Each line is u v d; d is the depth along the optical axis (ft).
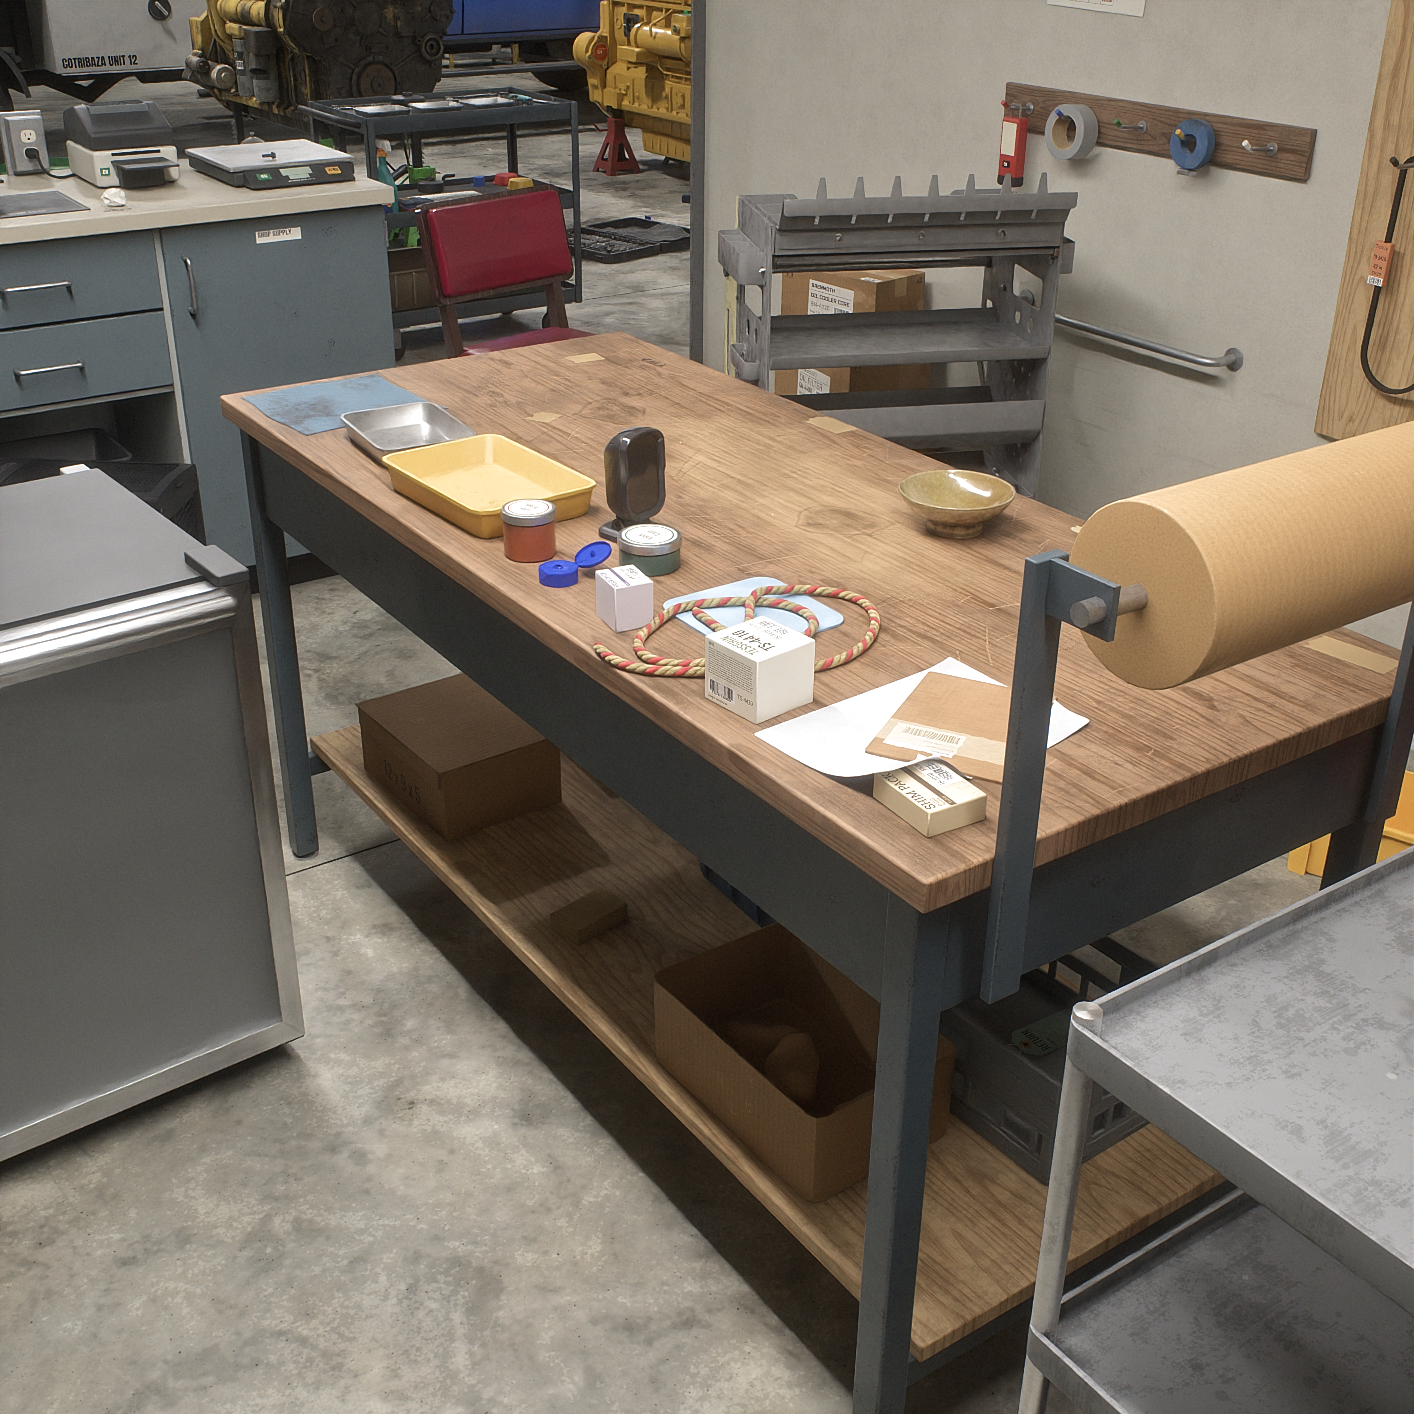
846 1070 7.542
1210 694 6.106
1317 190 11.458
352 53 24.883
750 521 7.628
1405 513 4.822
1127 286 13.041
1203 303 12.484
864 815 5.315
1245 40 11.627
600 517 7.654
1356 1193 4.066
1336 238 11.430
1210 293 12.409
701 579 7.017
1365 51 10.912
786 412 9.111
